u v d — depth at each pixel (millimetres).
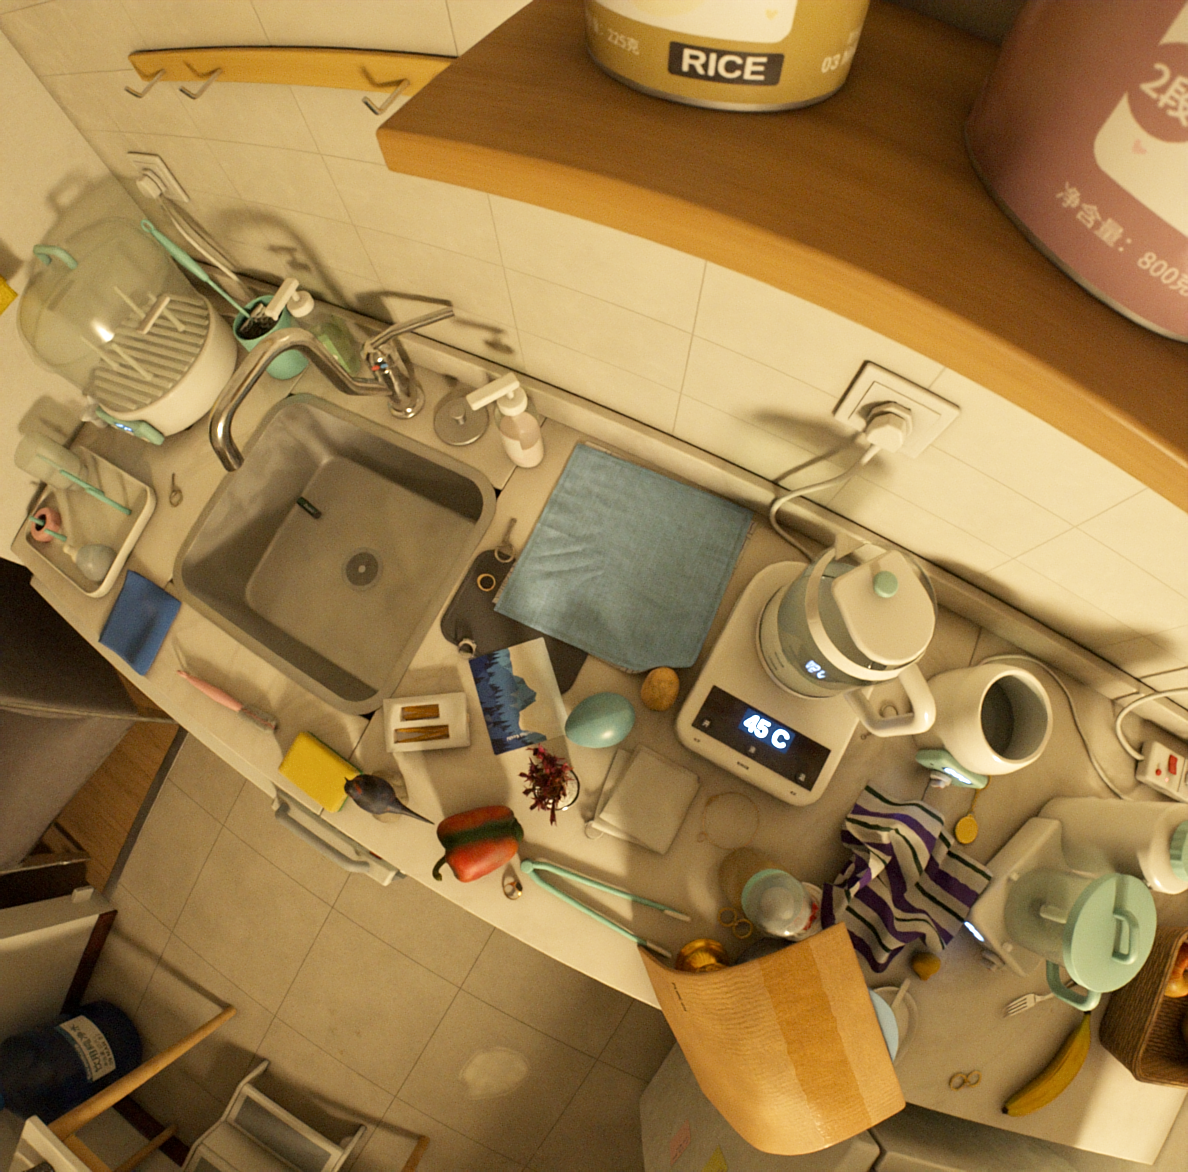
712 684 617
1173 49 72
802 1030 404
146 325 622
